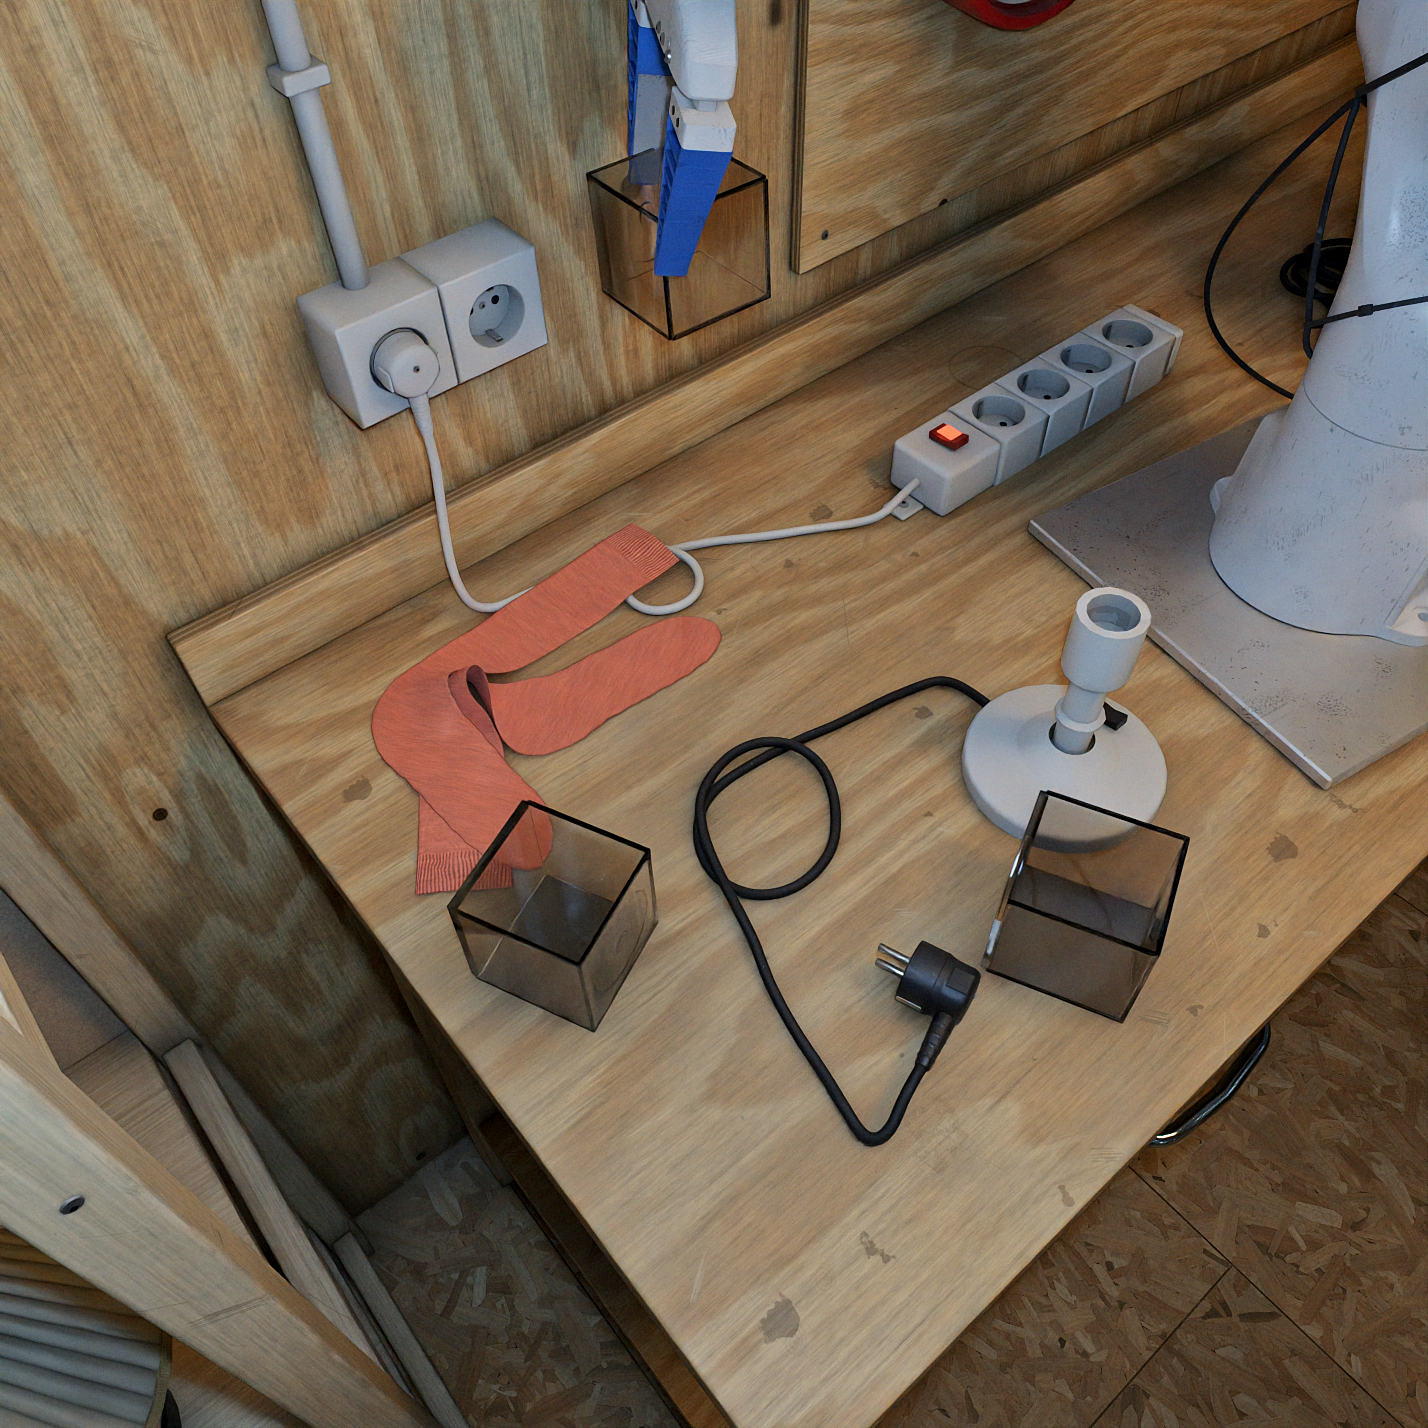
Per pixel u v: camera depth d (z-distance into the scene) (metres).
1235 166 1.240
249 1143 0.901
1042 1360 1.333
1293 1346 1.336
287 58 0.602
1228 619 0.819
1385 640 0.804
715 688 0.807
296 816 0.749
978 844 0.723
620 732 0.785
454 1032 0.655
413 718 0.792
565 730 0.785
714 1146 0.612
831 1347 0.552
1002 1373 1.326
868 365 1.037
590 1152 0.611
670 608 0.849
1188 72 1.127
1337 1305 1.361
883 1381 0.543
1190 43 1.102
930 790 0.749
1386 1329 1.344
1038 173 1.091
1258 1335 1.343
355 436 0.780
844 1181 0.599
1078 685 0.671
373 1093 1.296
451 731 0.779
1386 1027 1.569
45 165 0.575
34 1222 0.372
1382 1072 1.531
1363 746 0.748
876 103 0.888
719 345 0.952
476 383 0.818
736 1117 0.621
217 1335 0.494
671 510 0.924
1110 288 1.103
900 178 0.954
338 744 0.785
